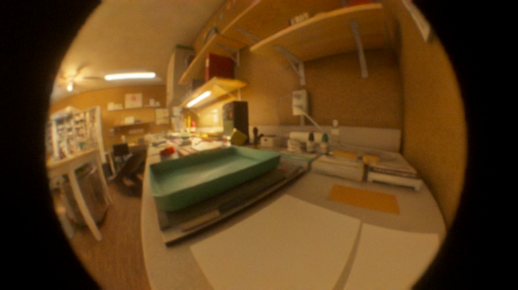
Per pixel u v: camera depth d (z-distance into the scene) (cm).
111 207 107.4
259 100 79.5
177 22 104.4
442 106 6.2
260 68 74.3
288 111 65.9
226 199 15.1
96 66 98.1
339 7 31.7
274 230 10.6
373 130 35.8
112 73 148.9
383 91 32.5
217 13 102.1
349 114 44.5
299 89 59.0
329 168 21.6
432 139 10.6
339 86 45.1
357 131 40.4
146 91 284.0
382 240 6.2
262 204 15.1
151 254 6.5
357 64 37.2
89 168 156.2
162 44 139.4
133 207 123.4
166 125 342.8
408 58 15.5
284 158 29.0
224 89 91.9
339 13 19.6
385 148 33.1
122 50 107.2
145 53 144.4
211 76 80.6
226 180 14.7
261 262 7.3
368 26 20.1
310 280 5.3
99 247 41.4
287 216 12.5
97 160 100.7
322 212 12.2
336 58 42.7
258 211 13.8
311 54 45.8
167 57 181.9
